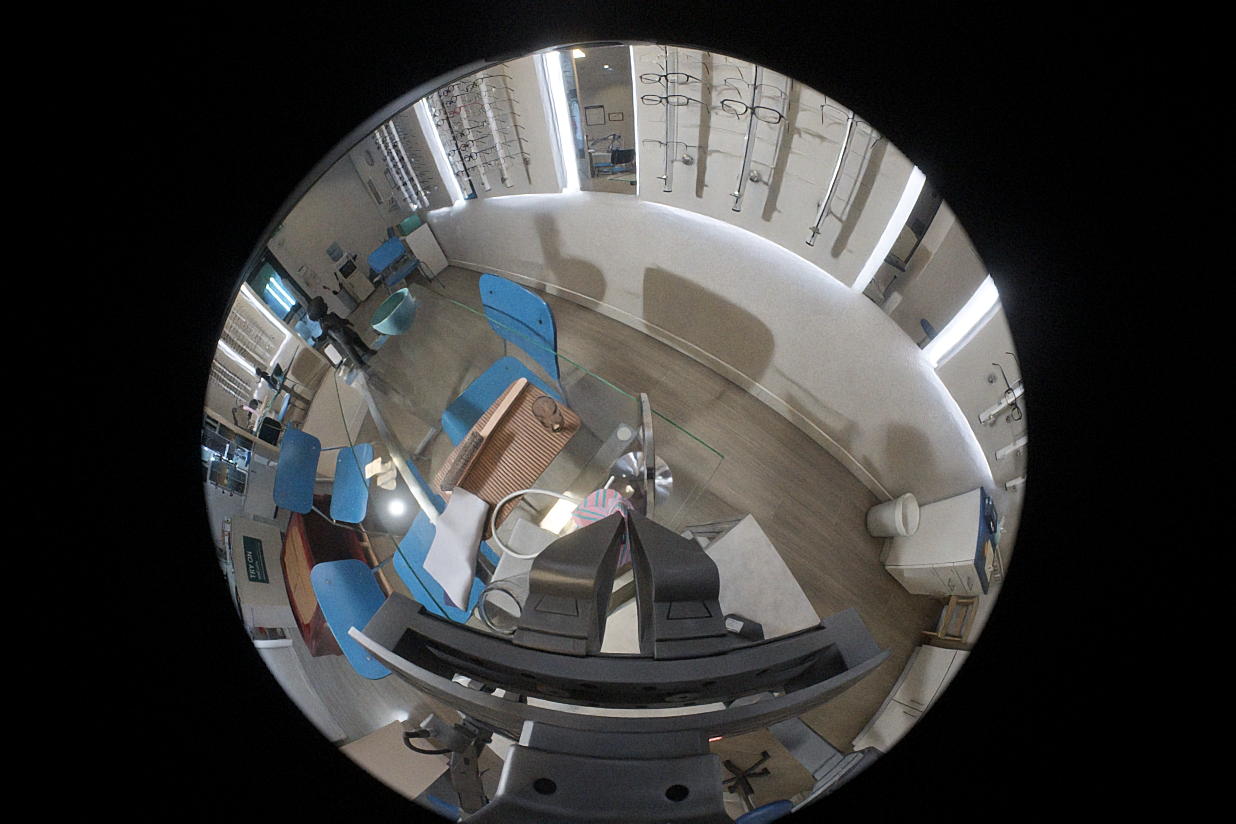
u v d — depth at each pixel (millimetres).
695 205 569
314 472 677
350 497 770
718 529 635
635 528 104
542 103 291
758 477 1146
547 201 914
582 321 1558
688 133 321
